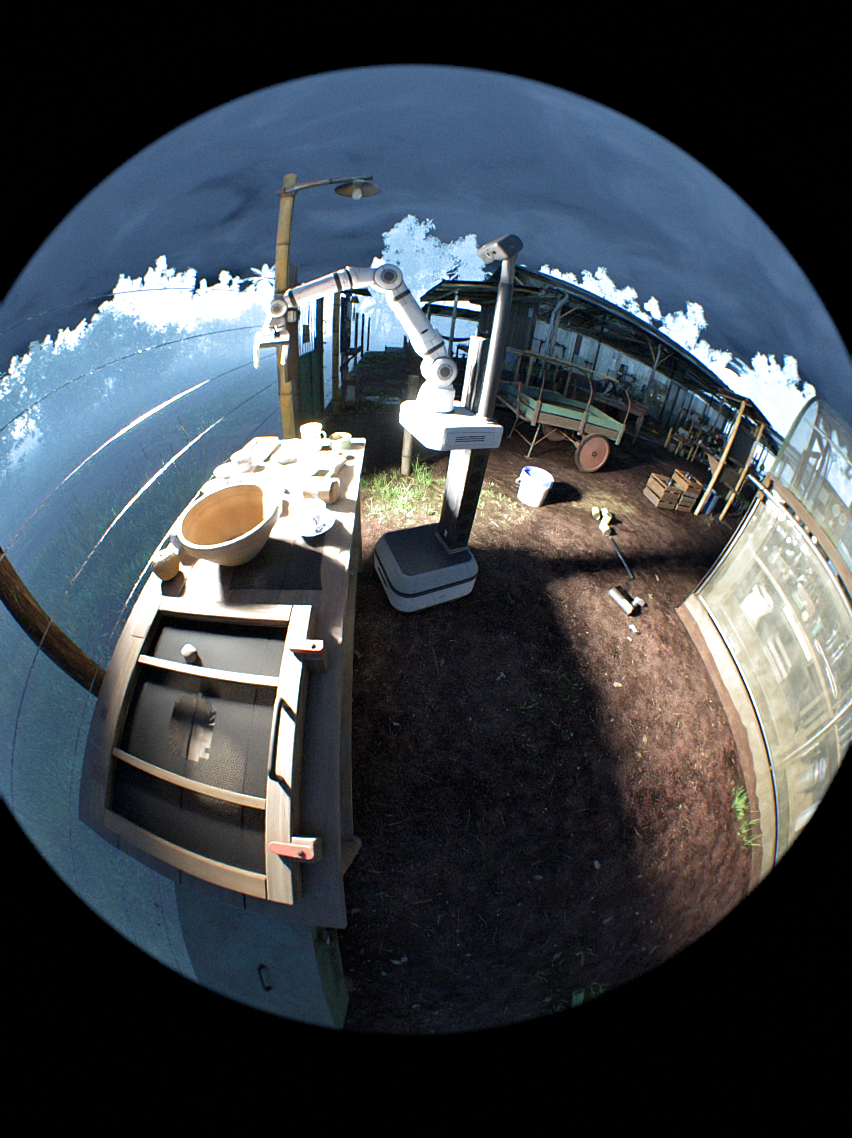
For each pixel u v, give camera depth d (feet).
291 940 0.693
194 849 0.680
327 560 2.420
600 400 15.245
